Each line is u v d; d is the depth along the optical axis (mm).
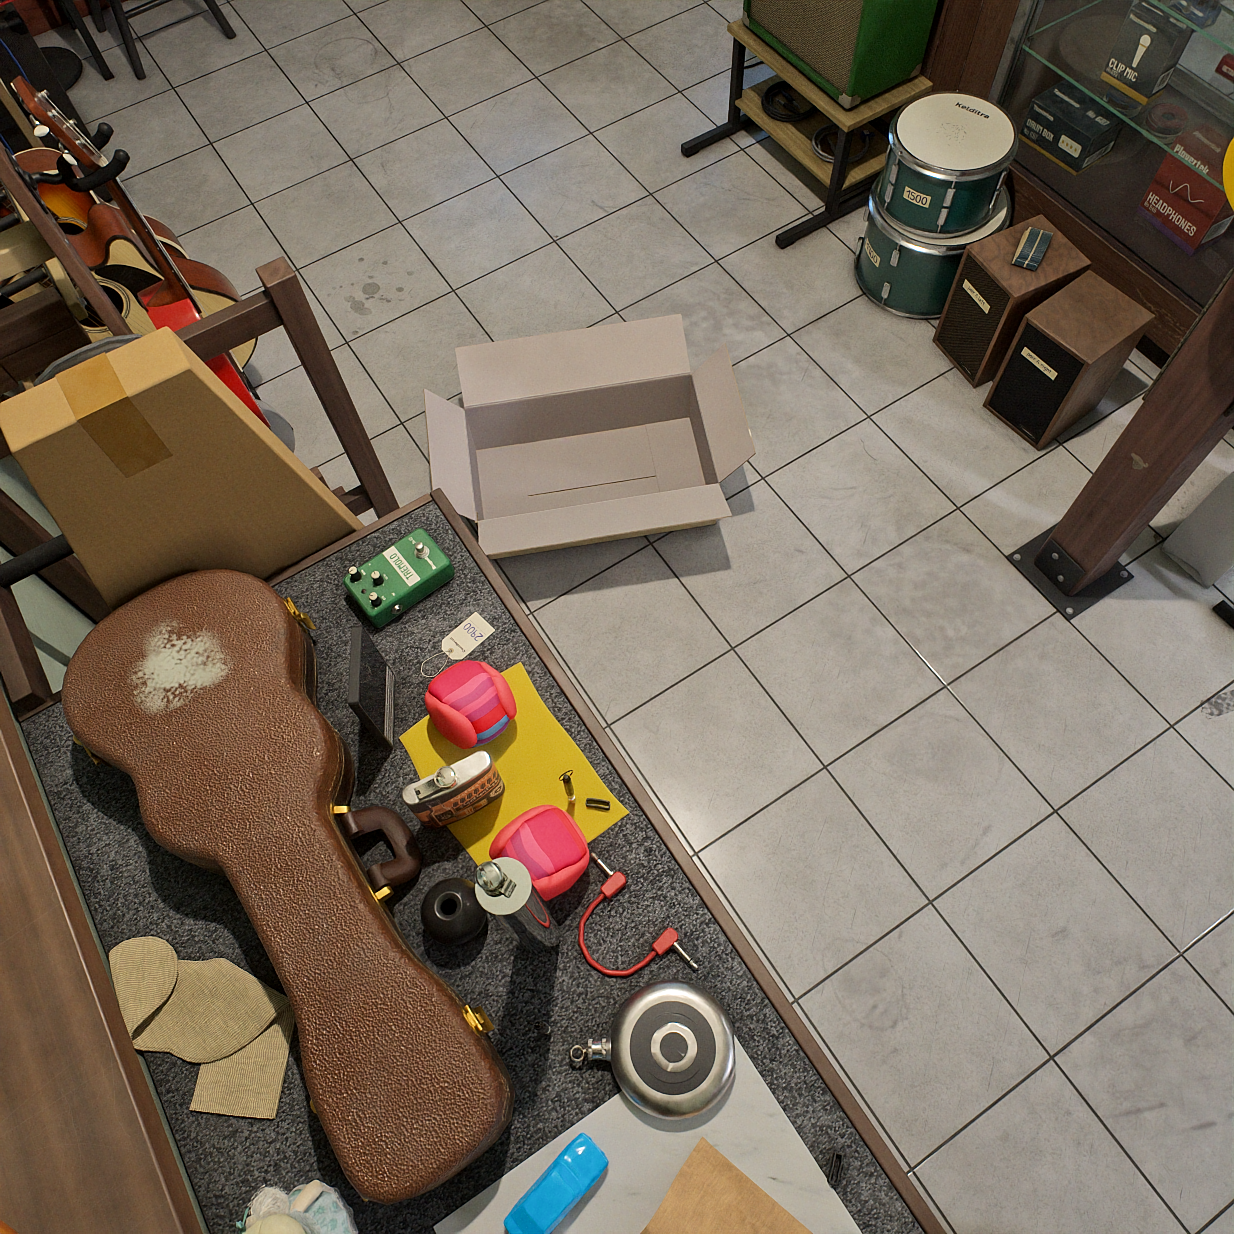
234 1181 877
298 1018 843
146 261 1856
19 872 558
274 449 1014
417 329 2398
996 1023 1636
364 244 2540
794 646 1966
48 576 1474
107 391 865
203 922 982
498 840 933
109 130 1234
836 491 2131
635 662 1966
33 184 1200
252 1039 925
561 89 2791
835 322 2351
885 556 2052
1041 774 1825
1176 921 1697
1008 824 1786
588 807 1018
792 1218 842
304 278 2494
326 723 979
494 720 1004
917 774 1836
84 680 996
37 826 571
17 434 848
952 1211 1517
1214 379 1426
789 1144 870
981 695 1902
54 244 1229
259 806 926
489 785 978
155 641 1010
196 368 896
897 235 2173
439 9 2989
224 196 2647
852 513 2104
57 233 1226
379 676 1025
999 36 2110
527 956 954
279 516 1096
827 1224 841
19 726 1096
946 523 2082
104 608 1595
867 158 2452
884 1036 1634
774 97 2574
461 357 2077
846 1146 869
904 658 1944
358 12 3002
